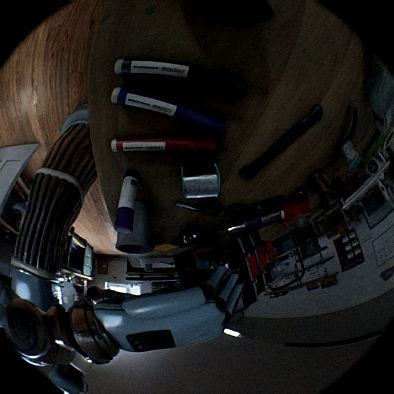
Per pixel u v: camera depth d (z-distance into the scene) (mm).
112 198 263
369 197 946
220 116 160
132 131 159
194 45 84
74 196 454
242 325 2431
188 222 396
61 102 557
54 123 657
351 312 633
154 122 155
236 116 161
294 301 1943
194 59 98
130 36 62
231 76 107
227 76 105
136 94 110
